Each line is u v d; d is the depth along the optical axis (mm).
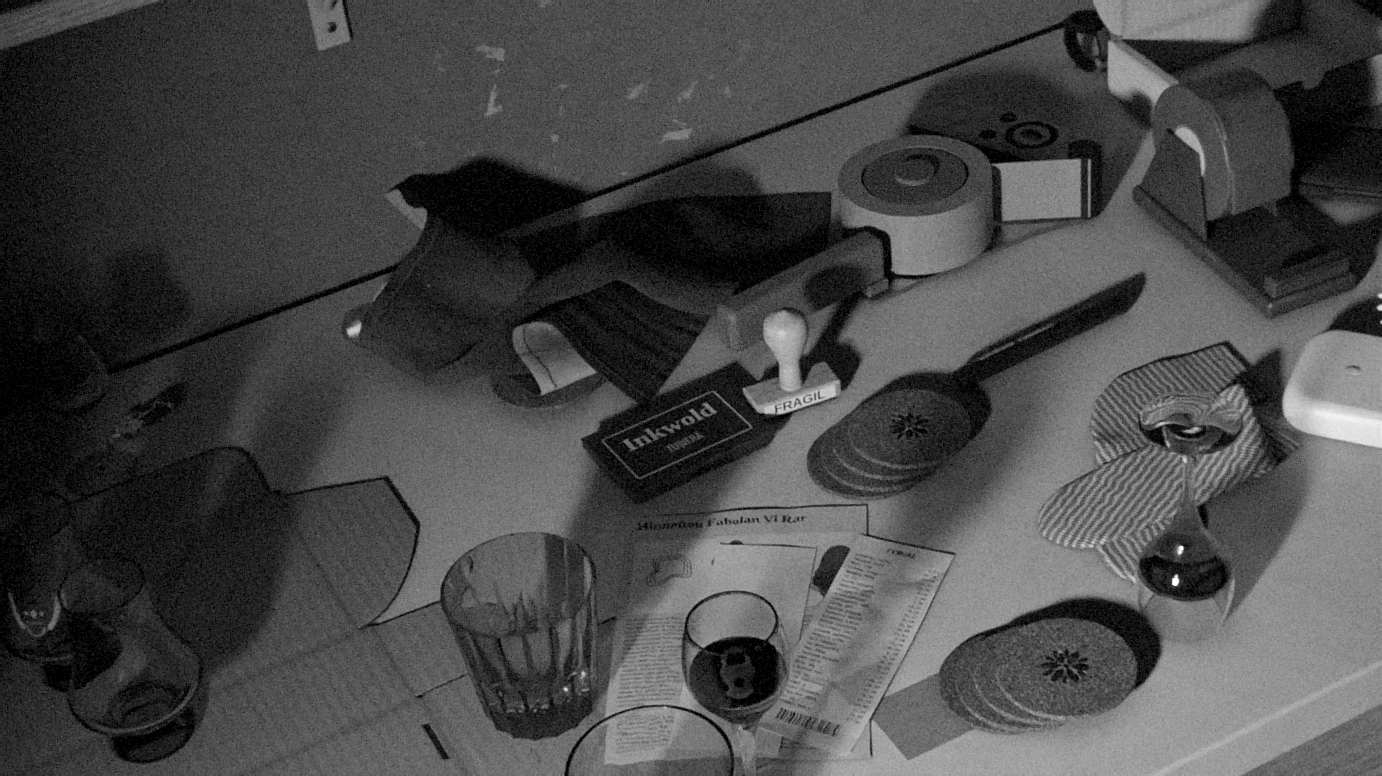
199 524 1421
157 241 1560
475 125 1634
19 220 1503
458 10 1580
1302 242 1519
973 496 1368
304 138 1573
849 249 1516
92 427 1522
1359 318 1471
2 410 1569
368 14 1548
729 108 1735
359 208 1623
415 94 1598
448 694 1274
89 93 1481
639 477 1397
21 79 1454
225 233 1582
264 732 1265
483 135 1642
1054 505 1348
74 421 1530
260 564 1383
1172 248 1557
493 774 1220
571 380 1472
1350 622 1249
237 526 1415
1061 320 1479
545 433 1464
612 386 1497
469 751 1236
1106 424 1405
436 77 1599
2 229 1501
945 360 1482
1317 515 1322
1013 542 1331
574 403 1470
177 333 1605
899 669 1256
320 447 1477
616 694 1259
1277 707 1203
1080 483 1361
